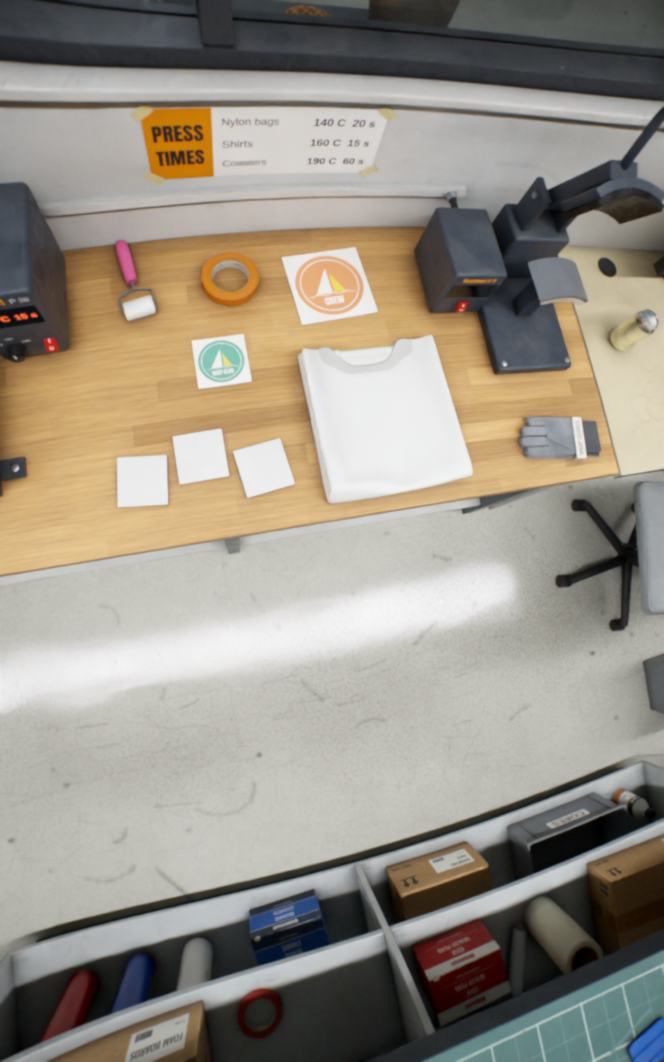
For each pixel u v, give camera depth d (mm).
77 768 1535
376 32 718
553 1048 846
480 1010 1216
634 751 1948
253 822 1625
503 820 1679
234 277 1028
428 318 1105
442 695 1816
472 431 1088
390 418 1044
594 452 1138
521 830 1621
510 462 1097
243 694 1681
